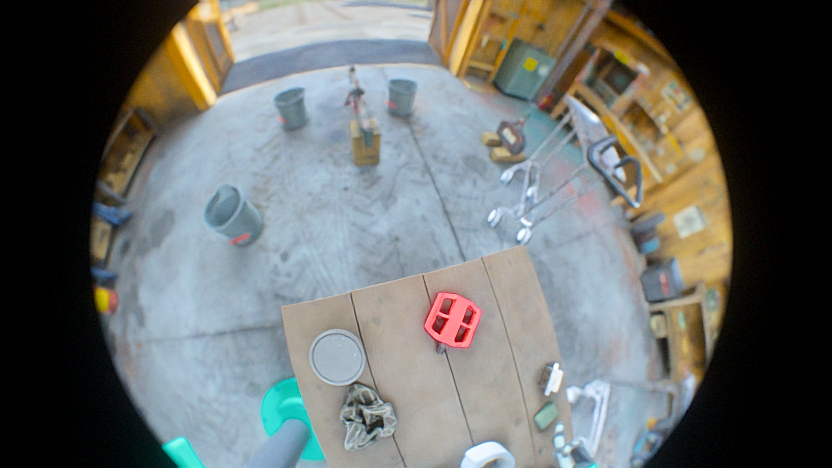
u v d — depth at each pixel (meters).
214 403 0.655
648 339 1.375
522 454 0.271
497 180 1.649
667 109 0.971
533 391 0.336
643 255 1.790
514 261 0.447
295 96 1.396
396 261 1.225
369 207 1.328
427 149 1.631
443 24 2.208
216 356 0.781
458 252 1.320
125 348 0.485
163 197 1.014
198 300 0.867
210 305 0.882
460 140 1.766
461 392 0.322
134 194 0.915
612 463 0.728
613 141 0.470
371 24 3.435
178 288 0.843
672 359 1.029
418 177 1.494
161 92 0.910
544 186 1.778
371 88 1.914
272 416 0.653
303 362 0.297
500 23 1.651
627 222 2.054
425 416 0.295
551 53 2.072
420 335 0.353
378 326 0.347
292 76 1.878
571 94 2.045
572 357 1.165
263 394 0.781
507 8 1.409
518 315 0.399
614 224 1.911
